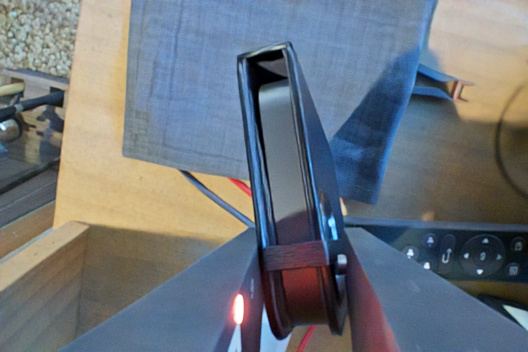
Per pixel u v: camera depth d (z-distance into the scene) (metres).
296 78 0.103
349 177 0.275
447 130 0.264
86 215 0.309
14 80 1.119
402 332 0.051
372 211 0.283
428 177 0.273
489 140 0.263
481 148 0.265
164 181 0.295
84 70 0.282
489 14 0.244
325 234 0.100
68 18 1.163
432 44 0.253
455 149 0.267
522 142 0.260
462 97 0.258
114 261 0.316
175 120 0.271
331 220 0.131
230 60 0.263
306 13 0.252
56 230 0.289
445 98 0.257
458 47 0.251
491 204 0.273
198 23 0.256
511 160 0.264
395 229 0.267
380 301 0.061
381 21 0.245
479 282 0.288
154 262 0.313
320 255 0.092
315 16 0.252
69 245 0.282
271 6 0.253
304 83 0.123
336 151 0.271
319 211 0.098
